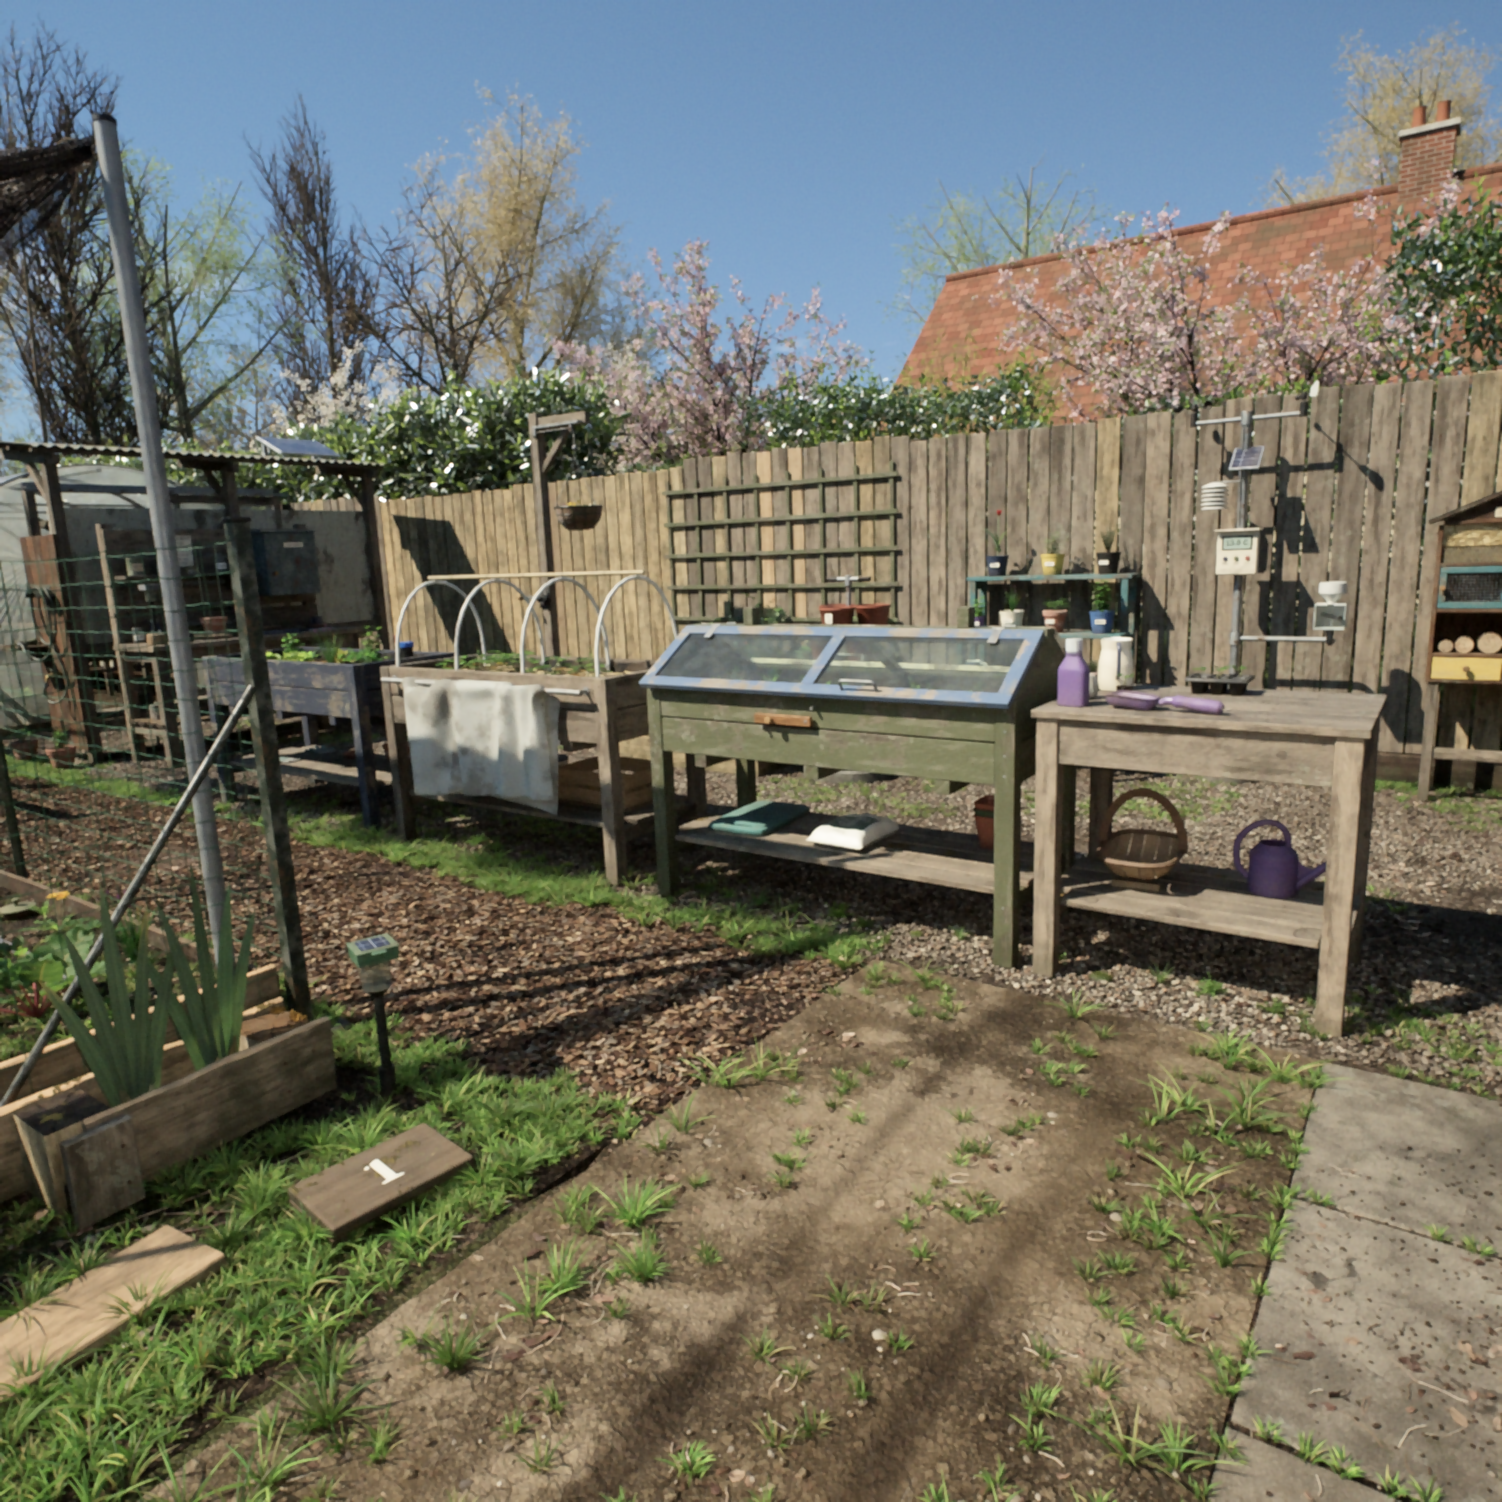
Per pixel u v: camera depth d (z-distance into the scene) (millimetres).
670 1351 1596
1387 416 4674
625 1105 2285
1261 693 2900
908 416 7127
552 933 3376
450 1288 1749
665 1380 1541
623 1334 1632
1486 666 4362
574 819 3967
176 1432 1473
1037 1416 1444
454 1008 2862
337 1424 1483
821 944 3155
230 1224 1893
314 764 5270
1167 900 2823
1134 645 5456
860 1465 1384
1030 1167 2024
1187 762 2578
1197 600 5282
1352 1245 1762
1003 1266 1750
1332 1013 2479
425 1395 1531
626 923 3473
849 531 6381
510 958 3191
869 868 3219
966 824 4501
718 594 7058
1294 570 5001
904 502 6132
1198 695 2908
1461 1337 1554
